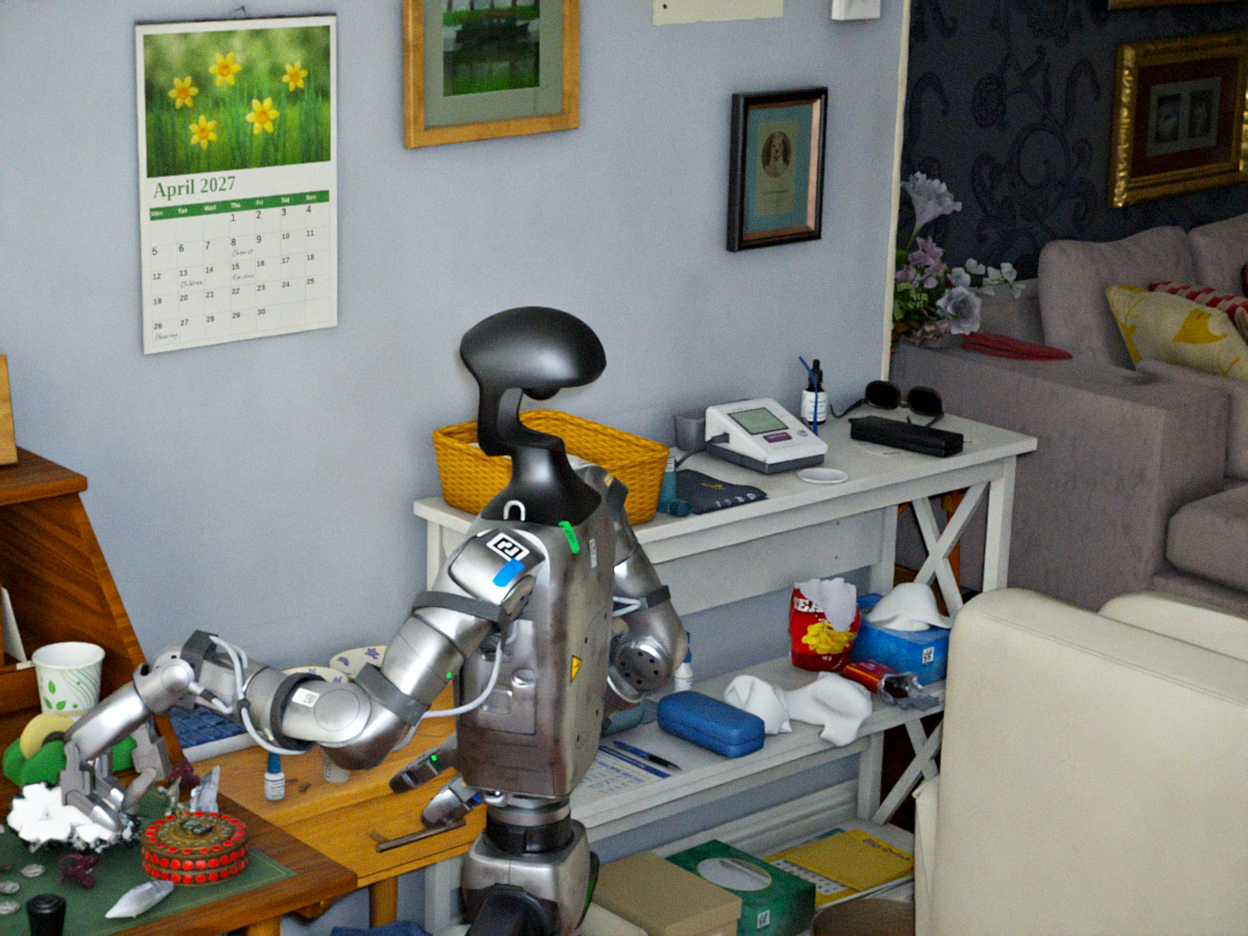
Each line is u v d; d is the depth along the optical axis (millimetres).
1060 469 5012
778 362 3949
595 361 2358
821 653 3983
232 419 3272
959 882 3055
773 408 3770
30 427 3073
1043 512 5064
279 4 3176
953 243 5463
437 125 3372
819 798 4247
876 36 3931
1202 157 5989
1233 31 5940
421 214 3405
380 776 3084
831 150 3921
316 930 3570
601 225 3631
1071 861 2906
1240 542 4740
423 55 3314
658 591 2586
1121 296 5274
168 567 3257
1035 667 2908
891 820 4471
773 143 3811
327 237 3299
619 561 2563
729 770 3648
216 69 3127
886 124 3993
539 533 2343
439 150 3401
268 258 3243
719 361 3859
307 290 3296
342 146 3292
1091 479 4956
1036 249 5663
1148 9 5740
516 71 3443
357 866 3097
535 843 2483
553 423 3584
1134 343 5261
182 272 3160
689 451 3671
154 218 3115
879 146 3994
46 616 2931
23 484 2810
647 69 3623
